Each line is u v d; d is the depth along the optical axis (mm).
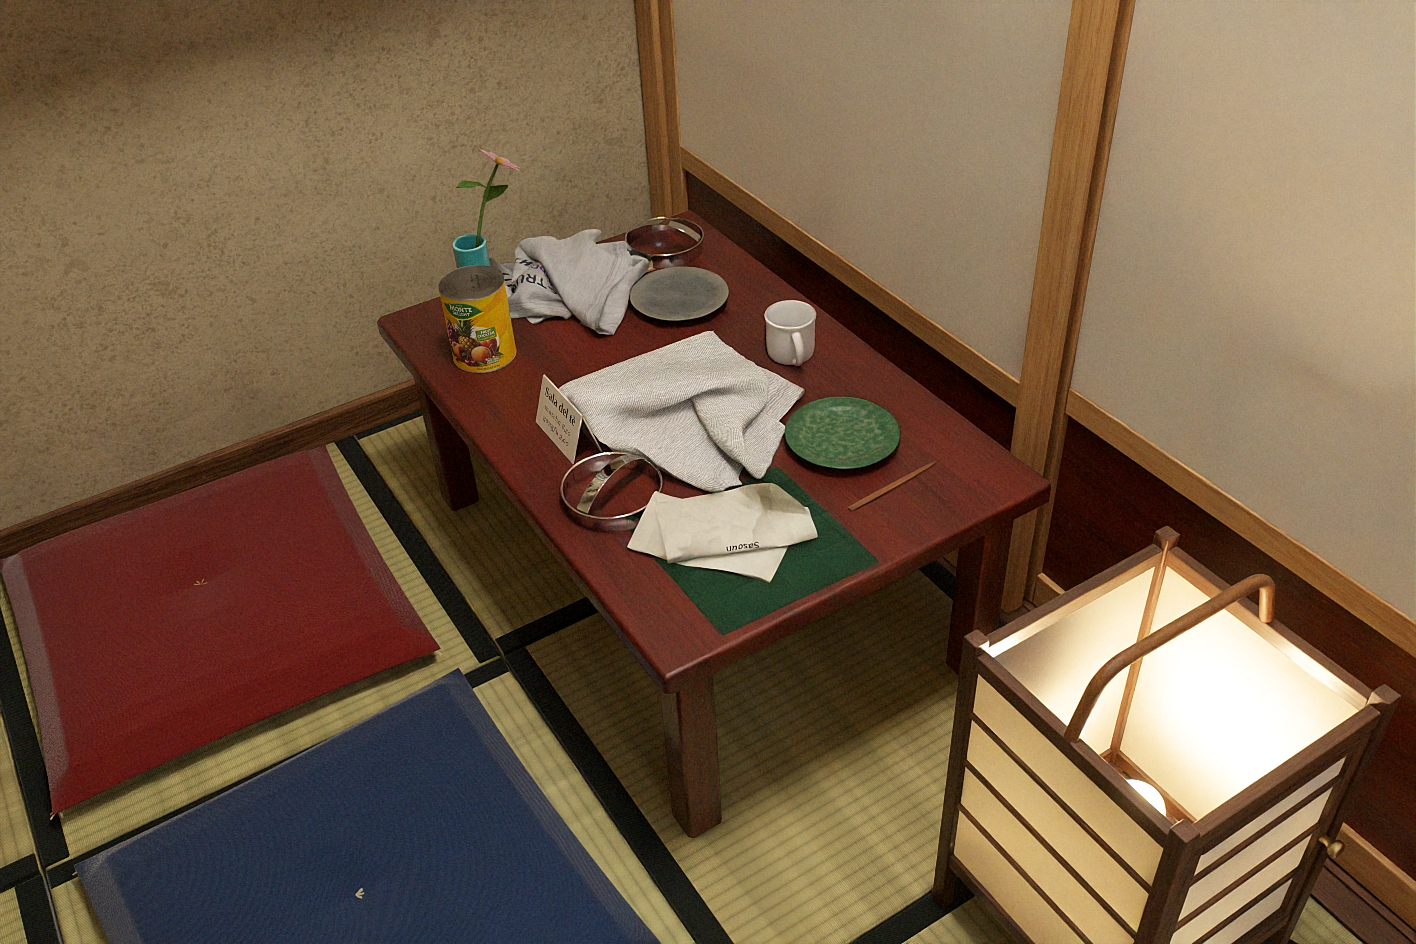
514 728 1496
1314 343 1105
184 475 1815
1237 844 994
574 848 1319
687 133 1857
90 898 1313
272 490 1736
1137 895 992
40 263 1574
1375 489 1107
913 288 1519
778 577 1243
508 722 1504
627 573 1257
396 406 1947
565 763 1455
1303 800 1022
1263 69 1047
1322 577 1191
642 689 1533
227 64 1567
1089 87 1162
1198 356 1224
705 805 1347
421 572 1701
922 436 1399
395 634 1547
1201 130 1123
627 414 1402
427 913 1241
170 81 1543
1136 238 1236
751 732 1477
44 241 1563
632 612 1217
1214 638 1138
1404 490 1082
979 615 1443
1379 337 1048
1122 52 1160
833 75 1496
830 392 1467
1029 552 1548
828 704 1504
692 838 1373
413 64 1694
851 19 1427
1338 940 1254
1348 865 1304
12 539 1727
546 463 1391
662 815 1397
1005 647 1078
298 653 1514
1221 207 1135
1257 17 1034
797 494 1334
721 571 1252
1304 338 1112
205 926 1241
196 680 1484
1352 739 989
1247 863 1036
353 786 1358
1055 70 1192
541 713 1521
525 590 1668
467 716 1438
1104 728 1293
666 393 1400
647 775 1438
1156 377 1283
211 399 1795
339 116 1677
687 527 1265
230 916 1247
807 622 1225
